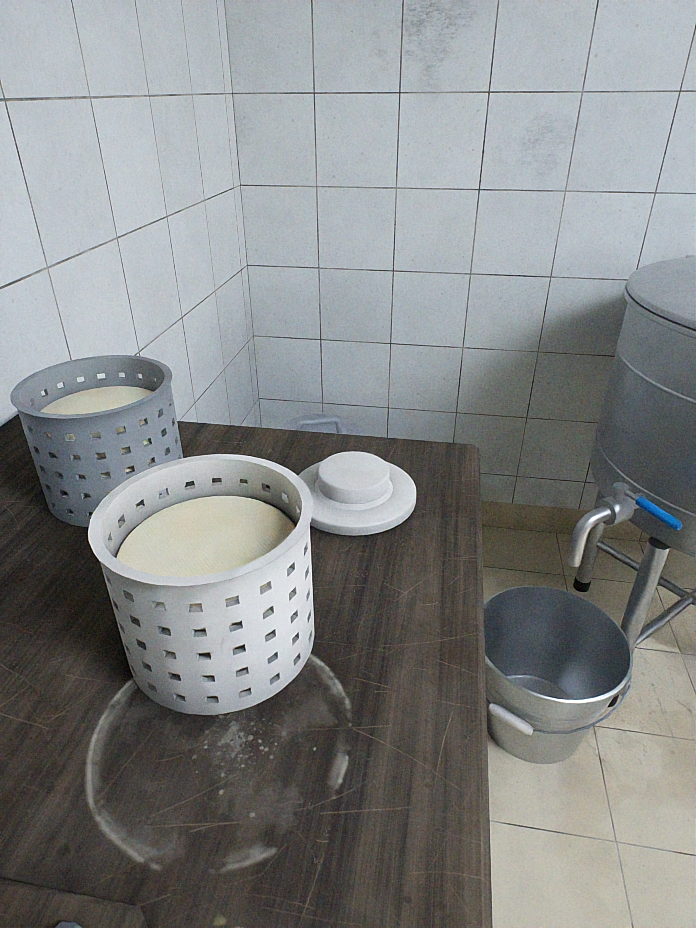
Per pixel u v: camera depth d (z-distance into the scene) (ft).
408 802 1.188
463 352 5.536
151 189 3.653
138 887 1.063
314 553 1.824
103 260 3.218
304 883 1.068
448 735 1.310
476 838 1.130
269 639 1.310
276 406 6.164
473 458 2.285
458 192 4.858
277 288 5.523
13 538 1.892
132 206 3.457
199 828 1.148
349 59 4.519
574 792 4.036
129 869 1.087
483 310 5.308
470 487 2.120
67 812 1.175
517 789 4.057
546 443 5.864
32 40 2.559
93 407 2.003
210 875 1.079
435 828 1.146
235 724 1.335
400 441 2.398
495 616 4.476
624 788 4.057
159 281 3.853
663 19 4.096
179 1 3.796
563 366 5.445
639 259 4.886
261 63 4.629
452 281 5.226
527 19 4.220
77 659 1.490
